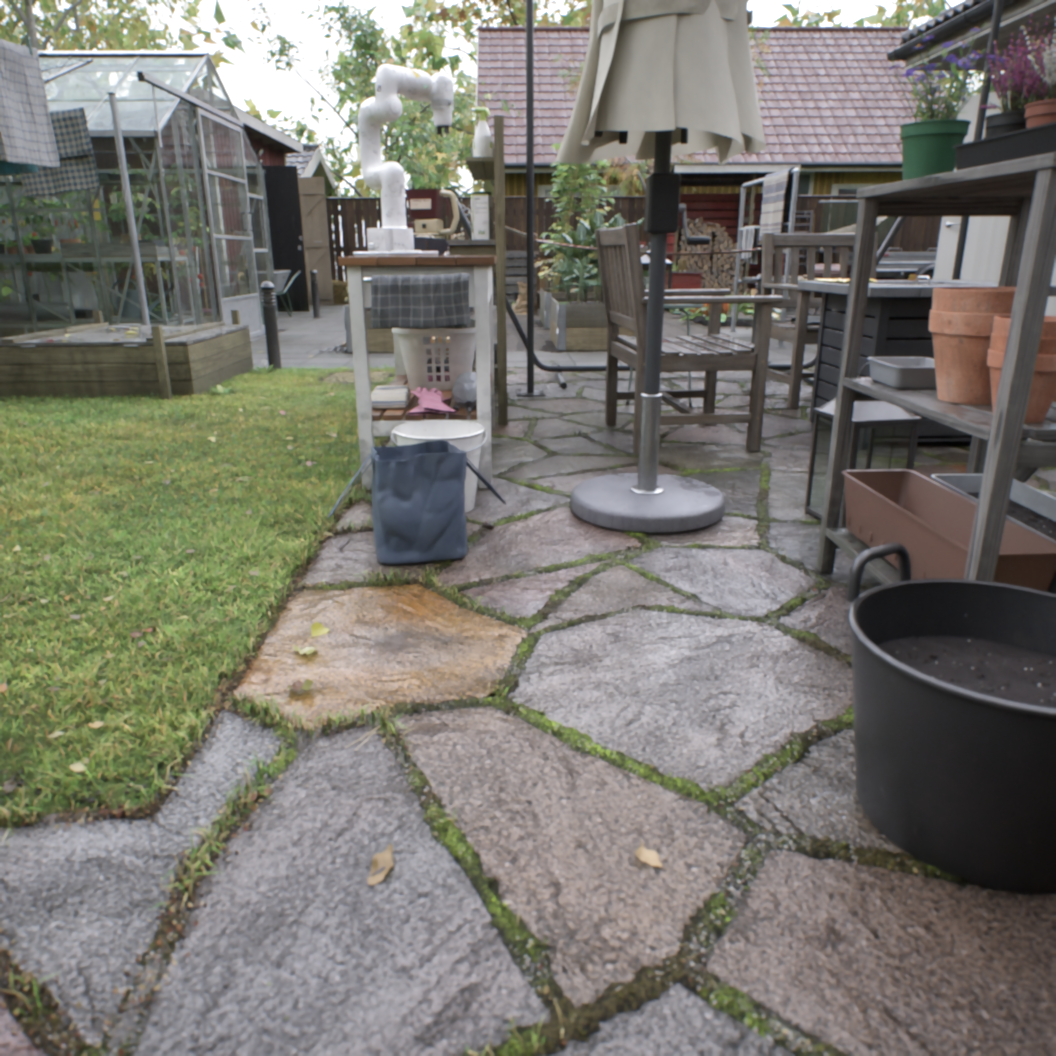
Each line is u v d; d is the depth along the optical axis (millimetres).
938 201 1817
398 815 1191
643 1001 890
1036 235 1226
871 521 1851
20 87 3326
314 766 1306
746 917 1006
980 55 1621
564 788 1250
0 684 1544
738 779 1267
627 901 1032
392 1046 844
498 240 3660
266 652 1682
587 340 6905
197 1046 844
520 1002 893
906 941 969
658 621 1814
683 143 2402
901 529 1707
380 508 2096
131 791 1249
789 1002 891
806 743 1358
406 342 3191
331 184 16897
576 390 4919
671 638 1733
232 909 1021
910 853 1102
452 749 1349
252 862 1100
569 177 9136
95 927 996
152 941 976
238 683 1558
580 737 1367
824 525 2059
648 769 1282
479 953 956
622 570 2106
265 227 8643
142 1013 882
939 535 1553
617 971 932
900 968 932
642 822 1175
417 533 2124
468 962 944
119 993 907
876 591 1244
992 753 968
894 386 1757
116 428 3819
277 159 13139
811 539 2330
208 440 3631
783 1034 854
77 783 1267
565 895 1042
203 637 1752
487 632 1767
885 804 1120
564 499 2731
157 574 2051
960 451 3357
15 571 2129
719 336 3689
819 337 3820
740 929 988
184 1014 880
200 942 972
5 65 3209
